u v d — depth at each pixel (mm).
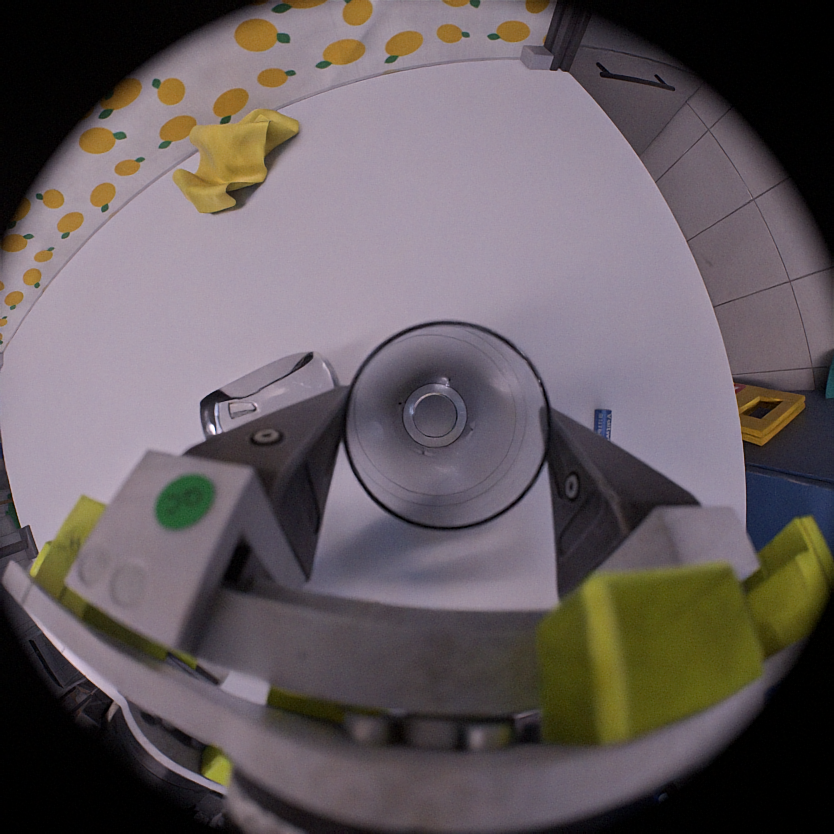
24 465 274
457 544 247
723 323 605
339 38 160
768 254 367
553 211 229
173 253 245
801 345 362
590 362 235
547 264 233
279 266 242
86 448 262
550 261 232
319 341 244
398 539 249
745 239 415
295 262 241
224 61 138
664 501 55
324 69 197
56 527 274
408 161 232
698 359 229
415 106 228
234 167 216
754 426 359
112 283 250
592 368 235
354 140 233
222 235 242
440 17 150
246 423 73
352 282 240
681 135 411
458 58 214
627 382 235
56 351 259
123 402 255
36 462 271
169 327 249
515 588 247
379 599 252
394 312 240
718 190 415
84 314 254
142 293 249
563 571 71
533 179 228
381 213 236
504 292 236
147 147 189
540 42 183
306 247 240
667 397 233
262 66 165
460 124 227
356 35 161
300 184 237
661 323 230
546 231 231
